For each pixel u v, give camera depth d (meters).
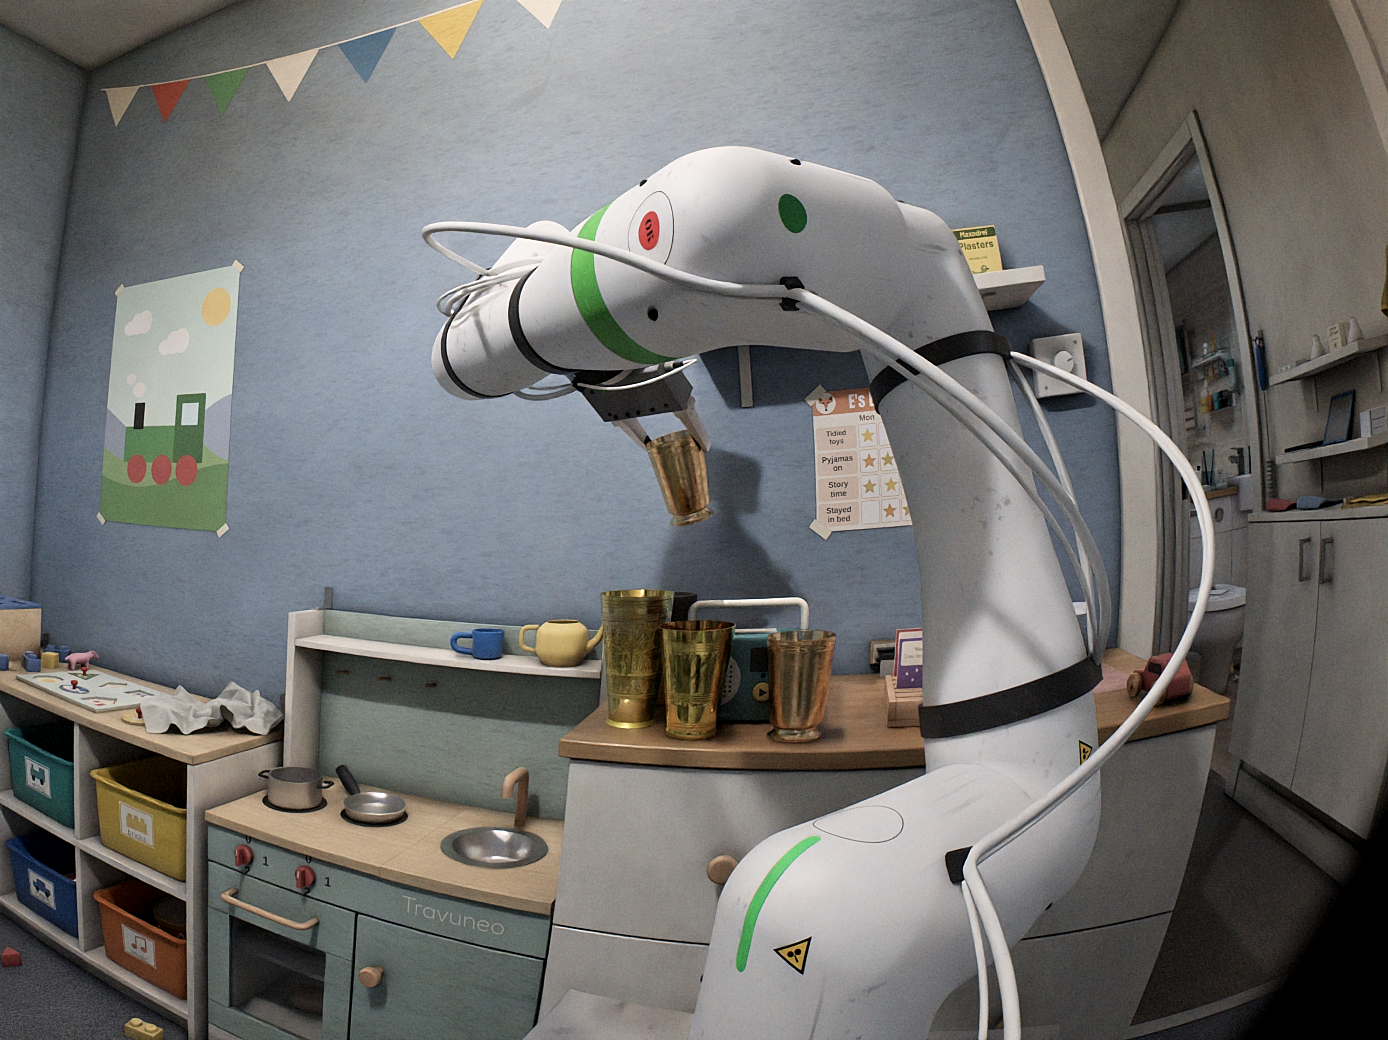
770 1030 0.209
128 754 1.383
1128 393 0.709
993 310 0.880
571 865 0.711
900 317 0.432
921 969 0.188
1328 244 0.688
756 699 0.735
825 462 0.997
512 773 1.040
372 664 1.328
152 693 1.488
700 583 1.068
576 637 1.070
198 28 2.072
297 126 1.763
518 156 1.420
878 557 0.916
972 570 0.348
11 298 2.046
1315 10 0.572
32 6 2.001
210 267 1.820
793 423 1.041
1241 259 1.117
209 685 1.554
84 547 1.870
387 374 1.481
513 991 0.763
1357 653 0.391
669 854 0.655
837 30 1.098
